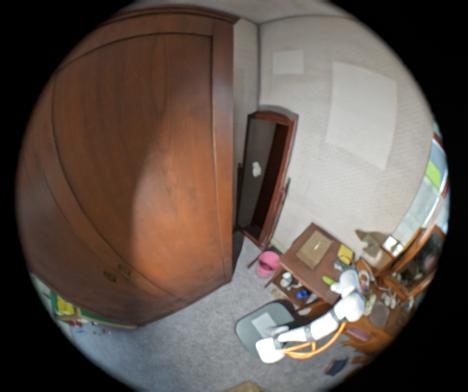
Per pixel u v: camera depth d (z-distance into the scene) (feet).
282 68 2.315
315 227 3.396
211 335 2.616
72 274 0.612
